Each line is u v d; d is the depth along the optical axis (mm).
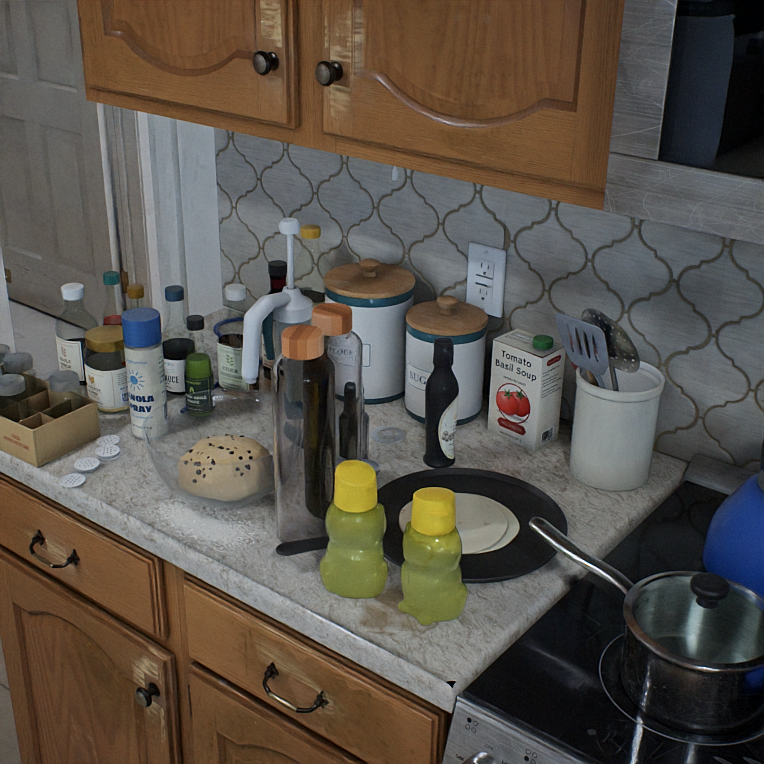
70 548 1683
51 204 4291
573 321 1445
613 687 1234
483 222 1770
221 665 1532
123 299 4545
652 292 1627
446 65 1342
